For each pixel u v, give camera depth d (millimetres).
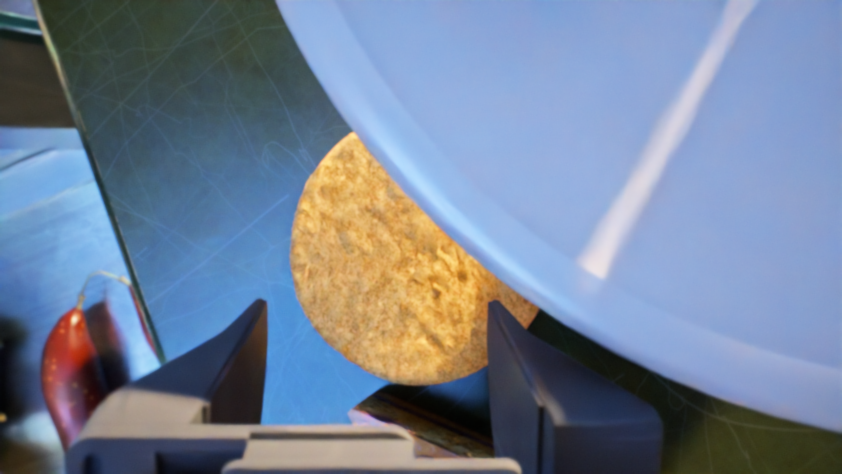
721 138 192
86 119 364
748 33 189
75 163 645
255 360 243
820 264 189
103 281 651
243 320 243
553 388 205
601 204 199
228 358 218
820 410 190
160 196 359
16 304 668
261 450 179
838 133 187
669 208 195
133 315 647
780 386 192
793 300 191
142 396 197
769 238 191
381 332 315
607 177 198
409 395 342
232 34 347
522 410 215
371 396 335
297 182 346
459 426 336
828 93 187
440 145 204
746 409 315
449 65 204
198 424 192
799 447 312
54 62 366
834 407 189
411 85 206
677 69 193
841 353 189
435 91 205
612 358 324
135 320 647
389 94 206
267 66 345
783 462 314
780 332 192
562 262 200
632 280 198
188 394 198
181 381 205
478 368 309
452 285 309
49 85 492
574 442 191
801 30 187
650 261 197
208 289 357
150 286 363
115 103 360
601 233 199
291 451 178
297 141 345
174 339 362
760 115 190
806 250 190
